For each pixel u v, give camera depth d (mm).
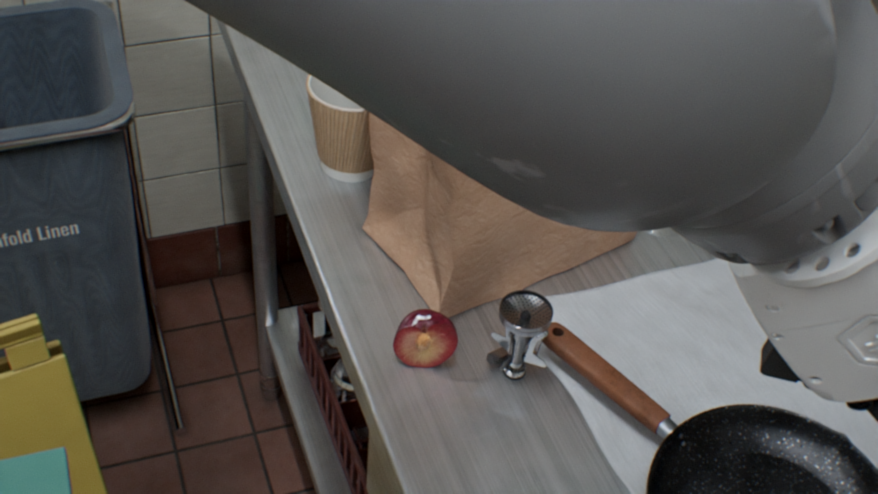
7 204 1452
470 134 255
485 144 257
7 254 1518
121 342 1736
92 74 1691
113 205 1533
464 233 929
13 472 867
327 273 1044
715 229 337
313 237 1081
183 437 1922
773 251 341
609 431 927
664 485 869
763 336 1032
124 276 1645
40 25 1608
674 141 250
